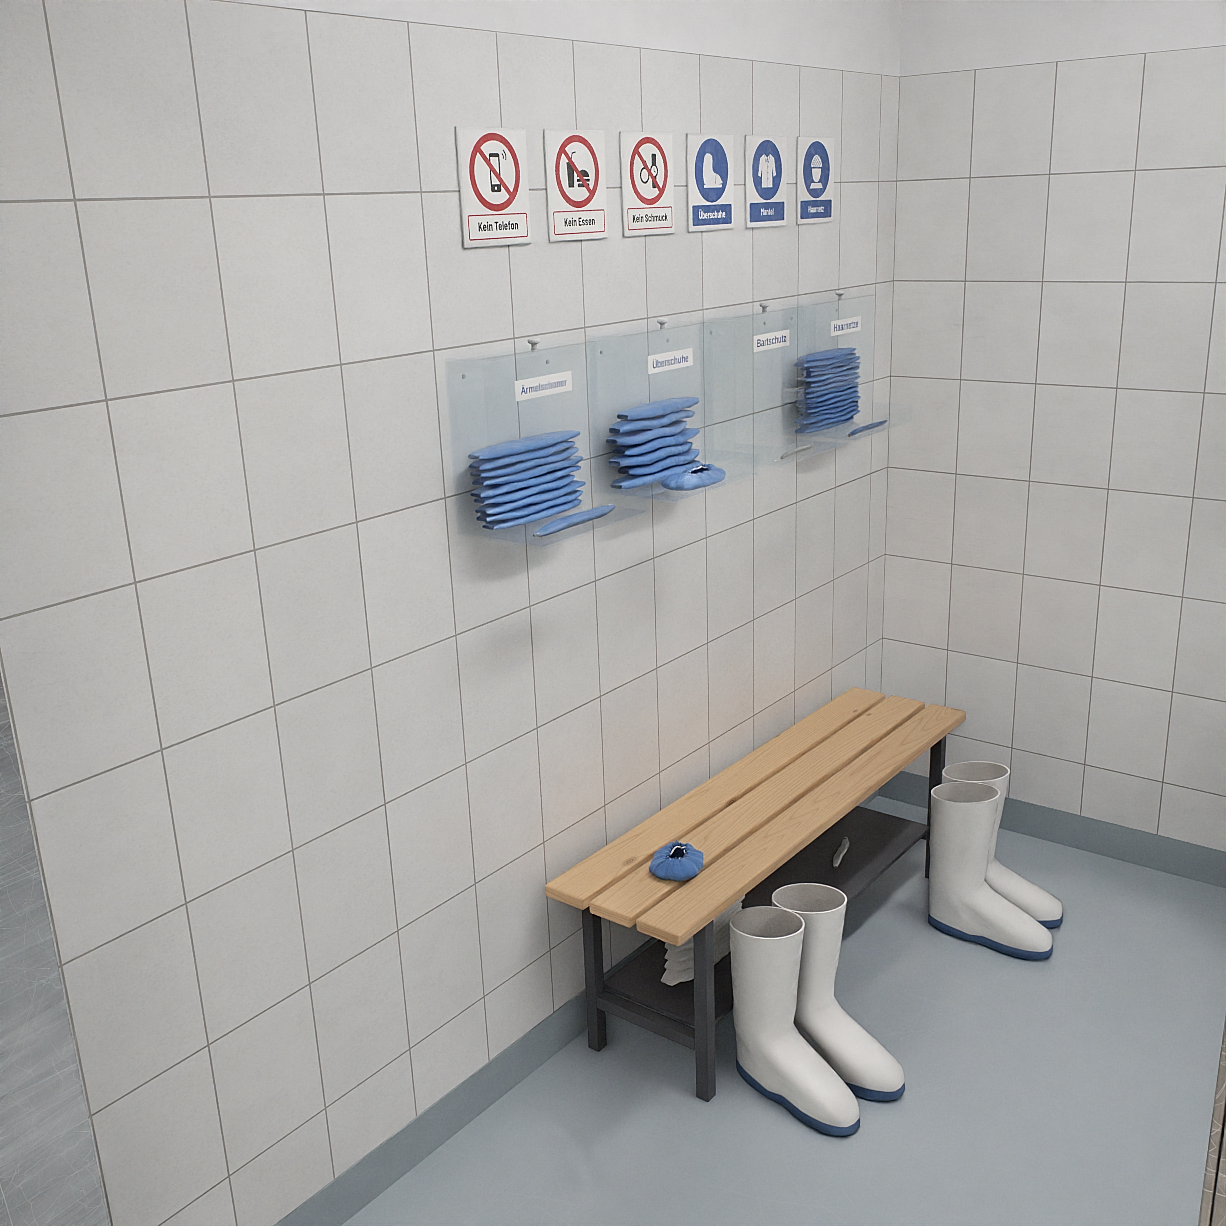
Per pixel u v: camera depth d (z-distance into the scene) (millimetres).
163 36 1664
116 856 1808
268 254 1844
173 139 1698
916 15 3172
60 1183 1586
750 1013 2531
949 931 3107
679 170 2580
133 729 1796
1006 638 3467
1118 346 3087
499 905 2509
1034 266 3159
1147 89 2900
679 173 2582
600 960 2682
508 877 2517
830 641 3448
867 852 3212
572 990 2754
